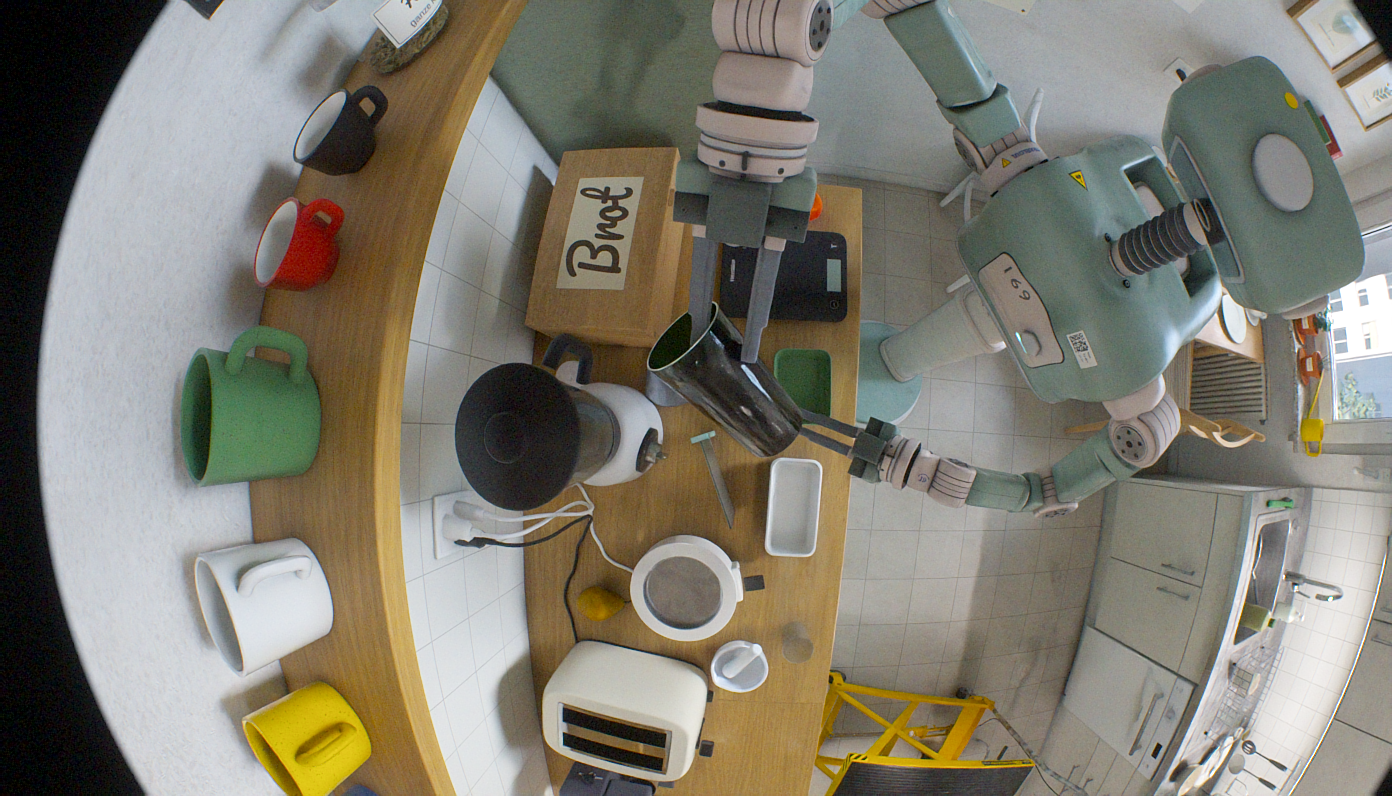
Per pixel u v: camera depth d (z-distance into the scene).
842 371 0.773
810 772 0.746
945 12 0.257
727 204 0.224
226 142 0.109
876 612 1.651
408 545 0.430
